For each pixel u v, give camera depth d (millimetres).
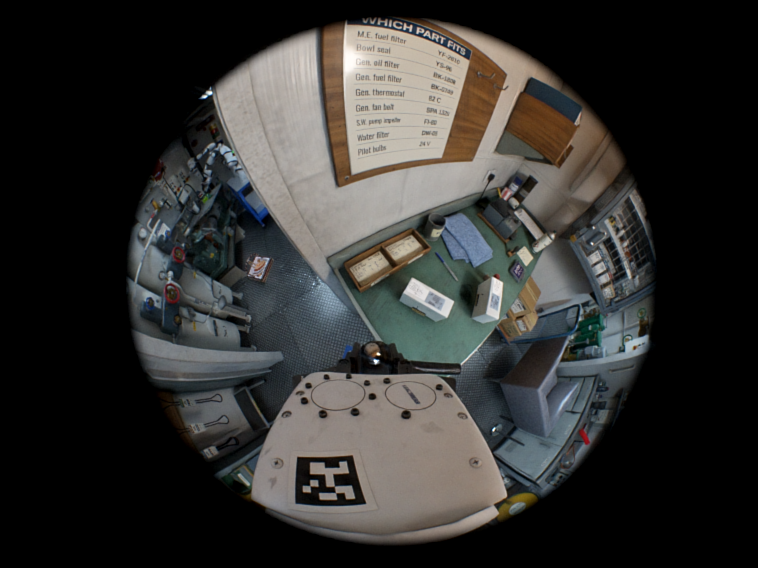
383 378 86
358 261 541
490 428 924
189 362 199
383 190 372
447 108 184
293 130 127
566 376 805
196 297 565
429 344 453
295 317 1298
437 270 557
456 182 517
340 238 438
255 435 527
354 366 120
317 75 57
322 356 1190
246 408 610
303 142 157
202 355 308
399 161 291
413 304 457
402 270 546
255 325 1202
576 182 332
